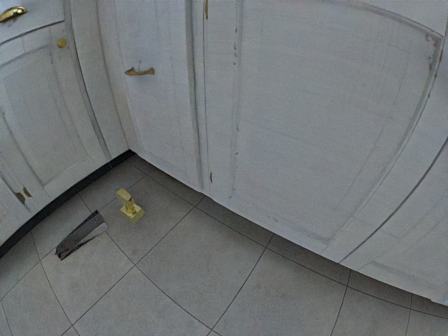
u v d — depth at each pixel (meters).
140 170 0.830
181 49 0.310
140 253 0.520
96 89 0.551
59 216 0.582
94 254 0.491
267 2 0.193
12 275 0.320
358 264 0.348
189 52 0.314
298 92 0.246
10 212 0.355
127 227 0.590
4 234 0.327
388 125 0.192
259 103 0.293
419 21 0.094
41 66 0.331
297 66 0.224
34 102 0.359
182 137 0.464
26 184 0.403
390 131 0.194
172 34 0.299
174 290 0.442
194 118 0.414
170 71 0.368
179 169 0.581
